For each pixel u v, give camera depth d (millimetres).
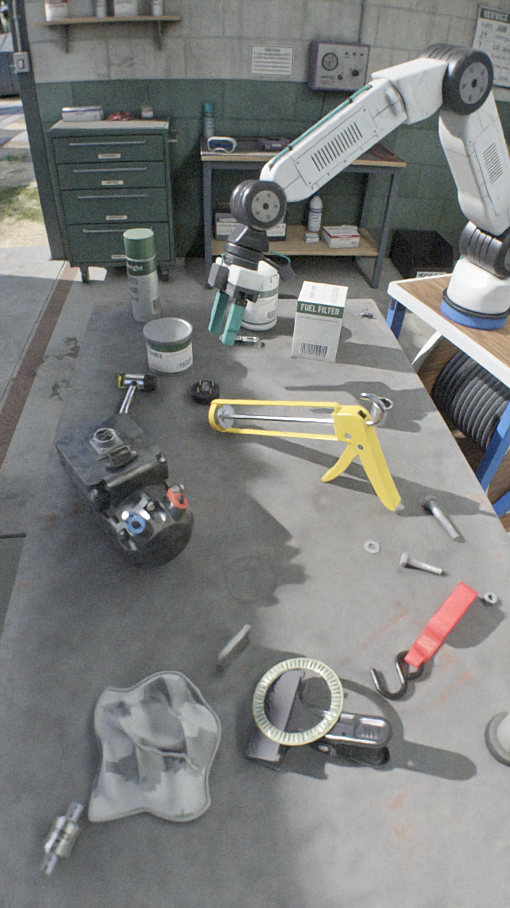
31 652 580
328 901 414
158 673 562
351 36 2640
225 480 798
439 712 547
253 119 2934
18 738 508
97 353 1052
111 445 641
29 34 2464
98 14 2387
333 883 425
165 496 629
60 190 2710
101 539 705
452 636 616
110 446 641
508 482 1448
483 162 905
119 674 567
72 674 564
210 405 937
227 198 3260
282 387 988
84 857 432
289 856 442
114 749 483
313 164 770
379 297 3161
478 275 1155
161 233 2942
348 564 690
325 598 650
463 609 603
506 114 2986
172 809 455
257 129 2976
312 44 2634
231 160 2606
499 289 1130
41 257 3463
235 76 2752
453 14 2563
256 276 810
